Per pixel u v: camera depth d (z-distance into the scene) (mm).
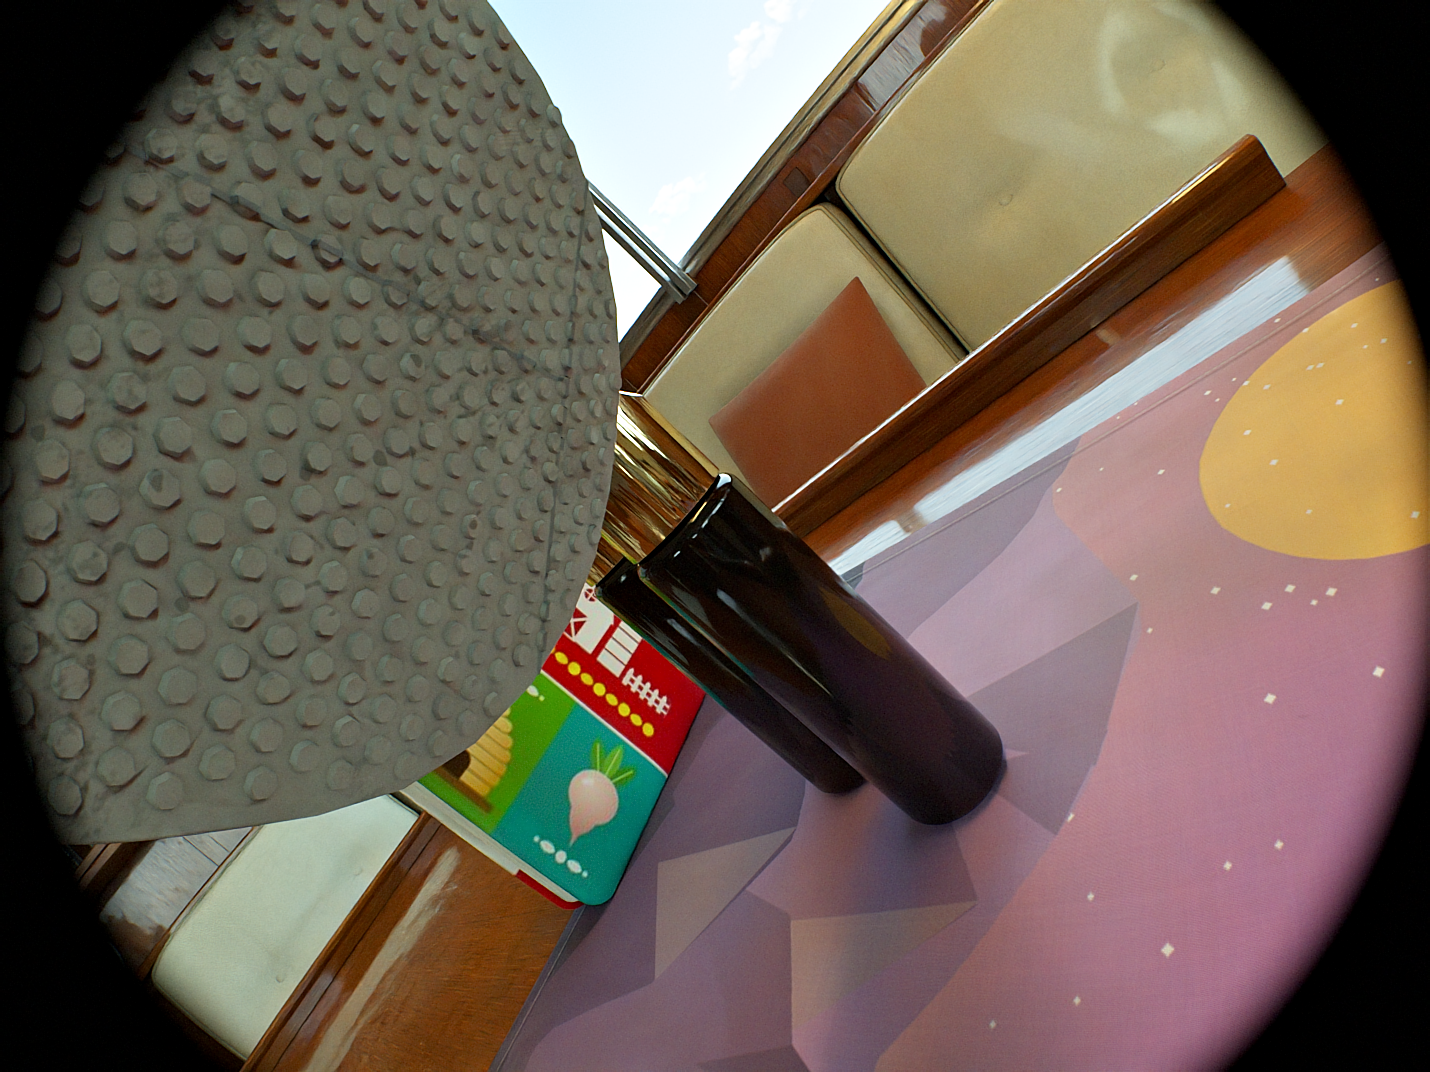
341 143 55
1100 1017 91
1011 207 824
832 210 960
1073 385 264
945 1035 109
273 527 52
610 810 271
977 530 239
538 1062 204
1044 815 129
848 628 135
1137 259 263
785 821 202
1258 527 134
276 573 53
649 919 221
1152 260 261
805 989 144
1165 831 105
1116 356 250
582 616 312
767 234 1088
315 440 56
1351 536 111
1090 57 685
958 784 142
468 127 69
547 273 84
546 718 274
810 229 963
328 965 576
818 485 386
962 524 252
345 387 58
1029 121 750
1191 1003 81
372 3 55
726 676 175
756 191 1048
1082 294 279
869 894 152
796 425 976
